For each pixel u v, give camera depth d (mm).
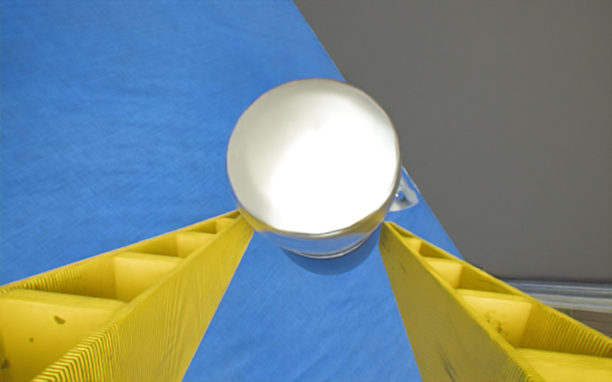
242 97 393
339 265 119
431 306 54
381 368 414
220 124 359
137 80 309
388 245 87
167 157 306
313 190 61
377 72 519
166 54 339
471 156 510
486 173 513
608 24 321
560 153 425
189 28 370
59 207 238
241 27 430
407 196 126
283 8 509
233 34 416
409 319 64
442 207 619
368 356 405
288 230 58
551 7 339
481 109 453
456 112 479
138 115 299
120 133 283
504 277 635
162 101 320
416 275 63
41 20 268
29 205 227
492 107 442
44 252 225
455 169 545
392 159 61
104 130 275
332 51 547
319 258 103
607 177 409
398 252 77
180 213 298
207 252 58
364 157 62
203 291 57
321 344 362
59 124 254
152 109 310
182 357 50
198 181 320
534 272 580
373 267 465
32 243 222
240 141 68
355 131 65
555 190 461
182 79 343
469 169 528
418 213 604
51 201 236
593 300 499
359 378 384
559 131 409
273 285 343
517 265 595
